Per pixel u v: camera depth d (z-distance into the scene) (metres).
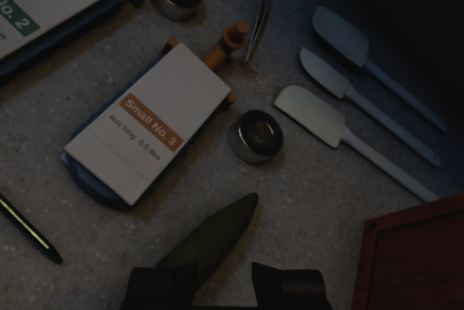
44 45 0.339
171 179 0.371
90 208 0.330
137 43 0.406
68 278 0.305
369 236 0.447
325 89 0.513
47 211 0.314
